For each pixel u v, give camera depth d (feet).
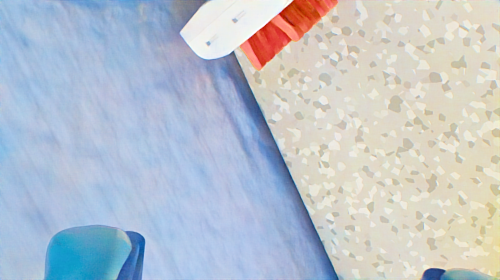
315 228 1.161
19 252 0.908
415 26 0.962
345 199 1.114
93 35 0.991
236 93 1.122
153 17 1.047
